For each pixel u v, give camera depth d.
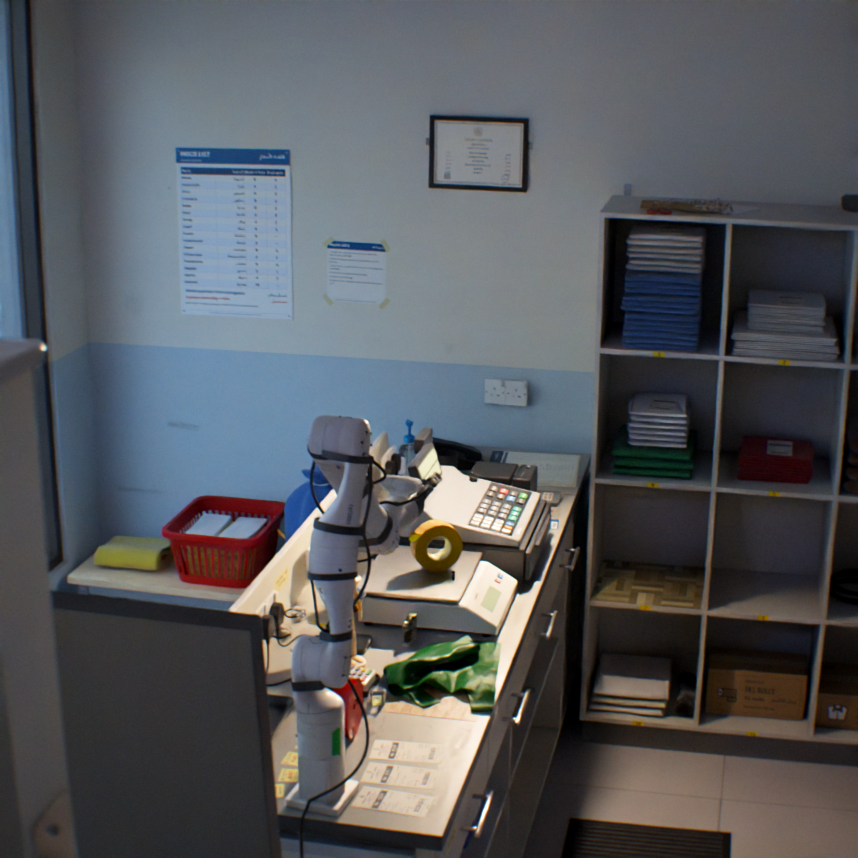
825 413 4.751
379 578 3.658
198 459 5.320
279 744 3.049
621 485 4.978
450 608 3.554
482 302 4.918
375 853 2.731
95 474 5.412
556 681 4.727
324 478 4.931
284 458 5.242
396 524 3.025
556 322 4.881
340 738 2.780
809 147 4.536
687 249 4.422
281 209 4.979
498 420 5.022
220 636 1.553
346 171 4.895
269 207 4.986
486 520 3.918
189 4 4.851
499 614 3.602
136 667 1.596
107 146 5.060
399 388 5.070
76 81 5.009
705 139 4.603
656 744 4.841
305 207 4.963
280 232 5.003
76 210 5.098
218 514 5.365
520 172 4.758
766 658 4.862
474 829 2.923
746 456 4.560
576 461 4.841
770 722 4.777
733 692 4.805
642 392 4.793
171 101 4.962
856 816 4.410
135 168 5.060
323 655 2.711
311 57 4.811
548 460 4.850
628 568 4.977
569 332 4.881
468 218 4.848
